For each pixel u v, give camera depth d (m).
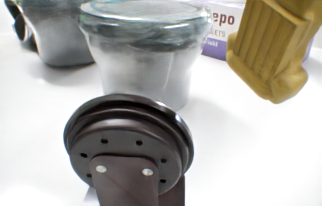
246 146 0.201
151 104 0.104
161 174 0.115
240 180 0.170
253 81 0.116
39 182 0.163
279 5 0.096
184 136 0.114
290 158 0.190
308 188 0.165
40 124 0.217
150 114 0.104
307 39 0.103
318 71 0.341
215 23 0.349
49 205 0.148
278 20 0.094
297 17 0.091
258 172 0.177
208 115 0.238
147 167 0.111
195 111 0.243
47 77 0.296
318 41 0.424
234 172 0.176
